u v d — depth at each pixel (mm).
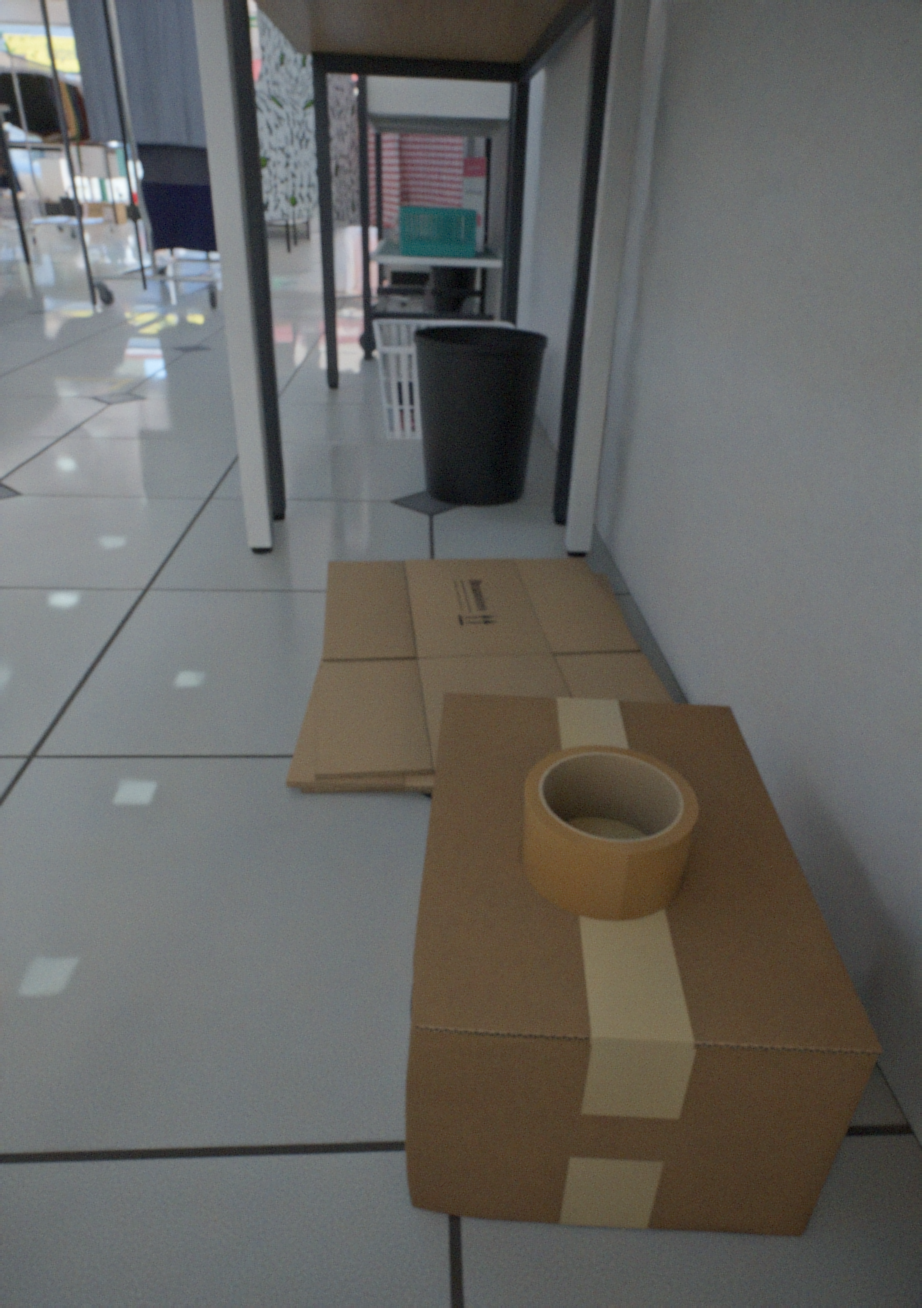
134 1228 456
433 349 1408
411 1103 415
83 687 941
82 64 3605
